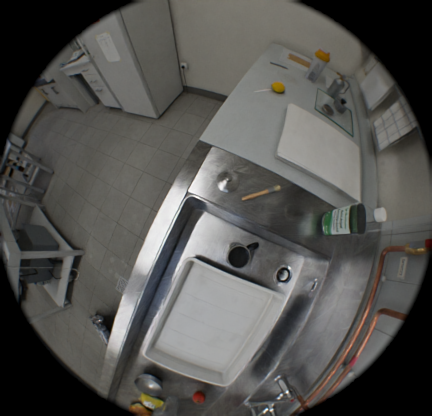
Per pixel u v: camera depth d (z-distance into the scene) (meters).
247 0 0.422
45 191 1.342
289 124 0.463
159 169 1.410
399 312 0.130
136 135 1.497
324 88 0.588
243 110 0.506
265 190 0.427
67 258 1.043
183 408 0.352
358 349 0.172
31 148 1.523
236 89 0.535
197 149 0.465
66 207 1.307
